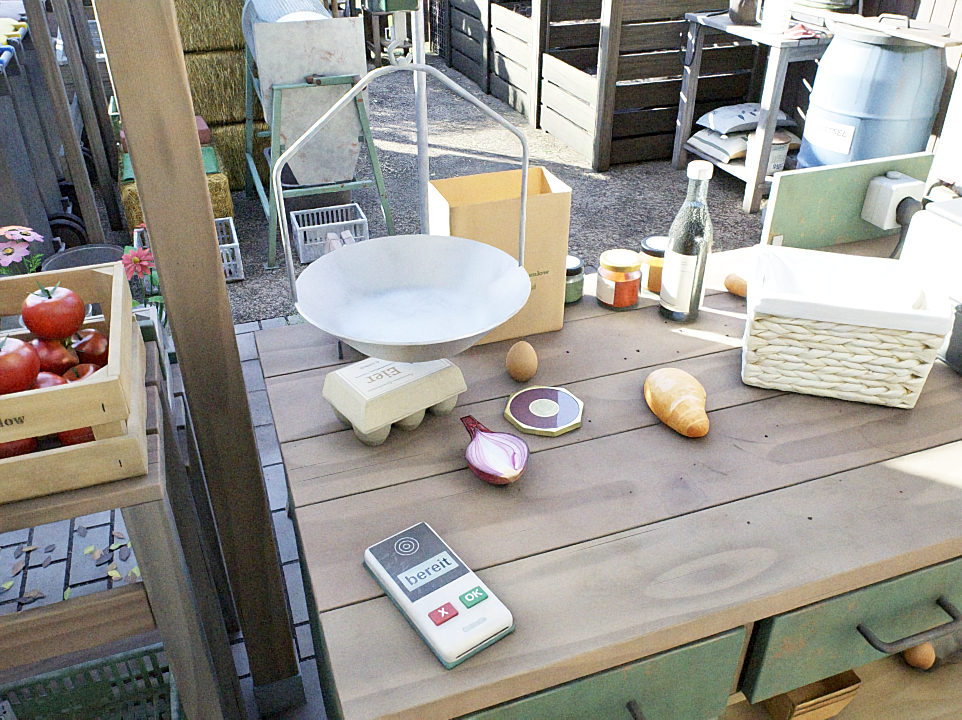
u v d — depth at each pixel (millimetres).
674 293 1207
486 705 719
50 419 803
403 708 684
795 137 4197
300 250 3433
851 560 823
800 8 3478
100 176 3655
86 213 2988
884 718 1199
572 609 772
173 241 1118
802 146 3531
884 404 1041
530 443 987
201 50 3822
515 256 1124
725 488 916
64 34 3333
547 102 4945
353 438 997
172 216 1101
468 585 769
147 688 1438
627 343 1184
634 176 4388
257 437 2464
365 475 938
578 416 1019
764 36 3579
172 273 1140
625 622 759
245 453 1334
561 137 4848
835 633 867
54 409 800
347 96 814
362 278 1032
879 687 1243
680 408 992
